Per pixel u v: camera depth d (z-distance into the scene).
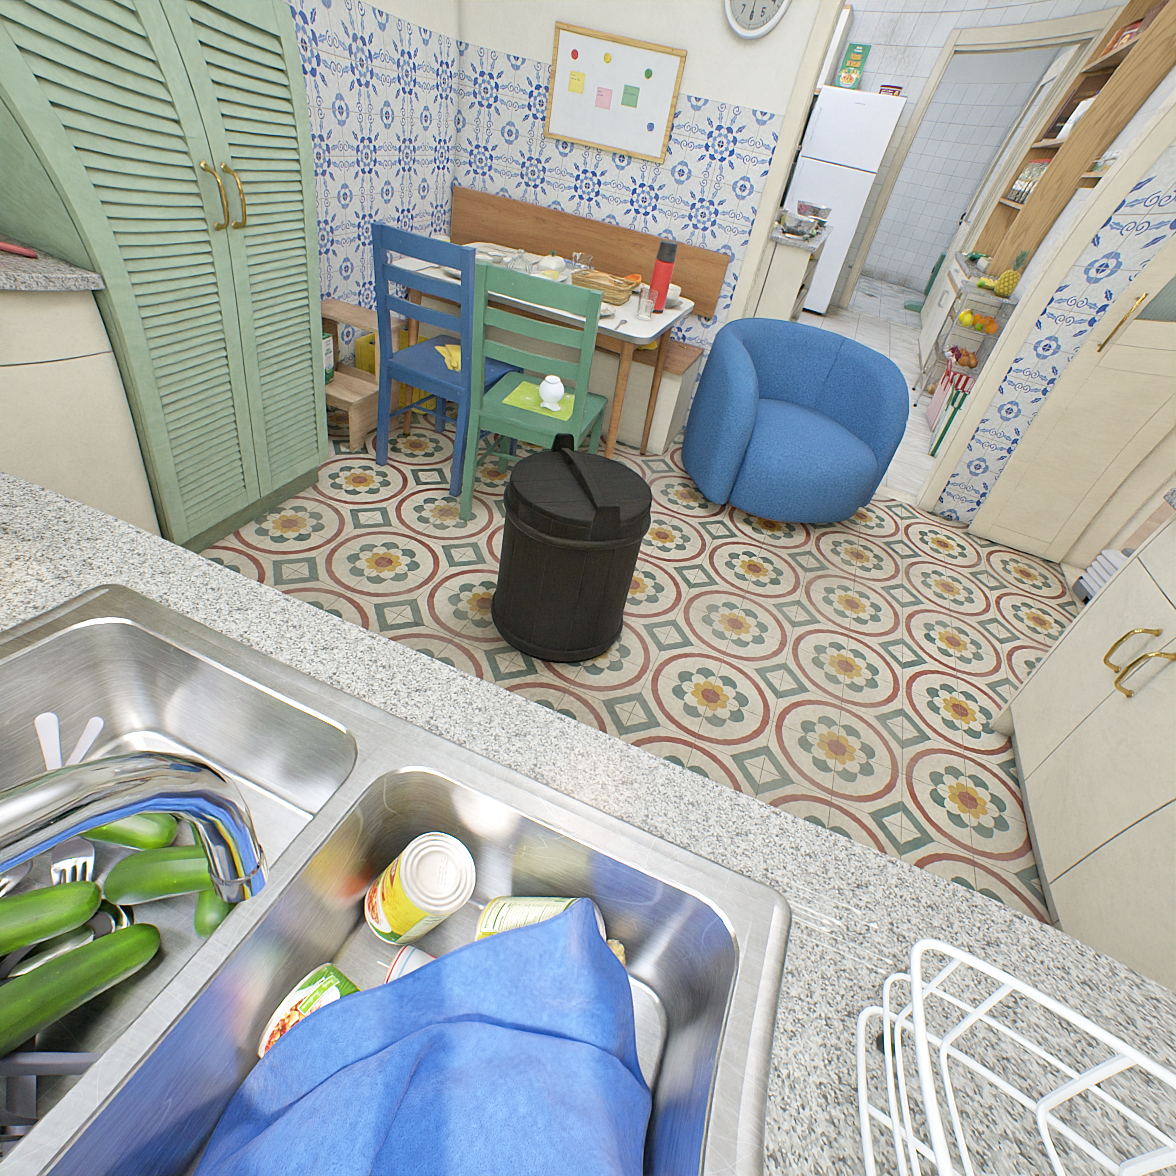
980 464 3.201
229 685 0.691
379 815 0.638
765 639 2.329
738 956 0.542
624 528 1.795
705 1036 0.525
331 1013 0.538
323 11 2.412
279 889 0.517
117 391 1.666
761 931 0.561
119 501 1.783
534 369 2.175
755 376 2.657
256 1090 0.534
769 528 2.963
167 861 0.610
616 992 0.599
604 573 1.866
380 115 2.771
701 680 2.106
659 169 3.049
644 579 2.485
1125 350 2.677
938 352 4.573
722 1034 0.493
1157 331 2.628
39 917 0.602
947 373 4.495
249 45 1.688
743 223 3.041
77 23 1.427
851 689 2.200
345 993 0.559
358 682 0.702
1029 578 3.036
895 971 0.555
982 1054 0.522
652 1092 0.596
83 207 1.455
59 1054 0.550
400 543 2.394
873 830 1.763
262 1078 0.534
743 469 2.804
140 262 1.580
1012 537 3.207
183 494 1.947
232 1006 0.498
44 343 1.497
